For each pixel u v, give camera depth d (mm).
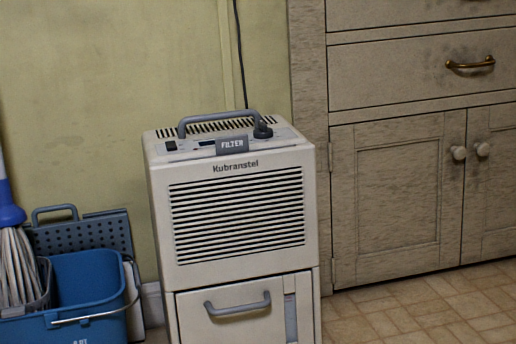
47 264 1313
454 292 1592
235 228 1206
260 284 1258
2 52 1272
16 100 1307
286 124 1311
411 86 1490
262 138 1227
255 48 1394
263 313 1281
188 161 1152
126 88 1354
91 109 1350
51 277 1251
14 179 1356
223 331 1273
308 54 1406
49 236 1351
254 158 1173
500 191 1654
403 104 1500
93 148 1377
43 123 1335
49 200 1389
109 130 1373
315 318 1316
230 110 1410
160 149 1211
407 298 1582
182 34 1347
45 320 1146
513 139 1614
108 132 1374
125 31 1317
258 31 1384
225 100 1403
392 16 1425
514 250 1716
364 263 1612
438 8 1446
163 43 1343
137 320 1461
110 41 1316
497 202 1662
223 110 1420
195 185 1161
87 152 1376
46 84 1312
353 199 1546
